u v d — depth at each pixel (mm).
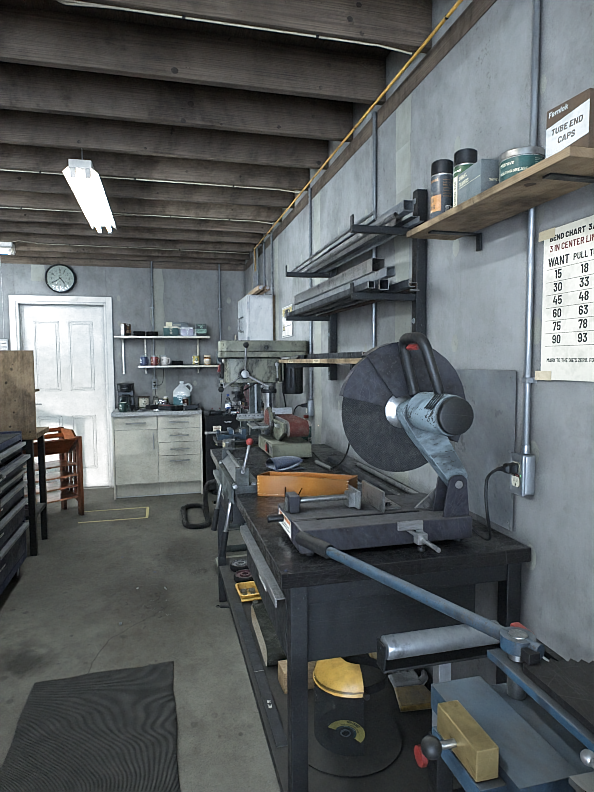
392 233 1946
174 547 4047
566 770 612
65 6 1948
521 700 757
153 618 2931
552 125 1143
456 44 1756
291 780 1360
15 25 1946
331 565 1333
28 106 2335
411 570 1365
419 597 905
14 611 3025
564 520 1333
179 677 2382
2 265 5569
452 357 1827
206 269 6071
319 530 1383
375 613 1433
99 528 4522
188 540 4203
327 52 2229
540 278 1396
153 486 5608
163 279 5968
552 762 625
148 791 1745
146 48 2059
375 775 1530
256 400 3883
